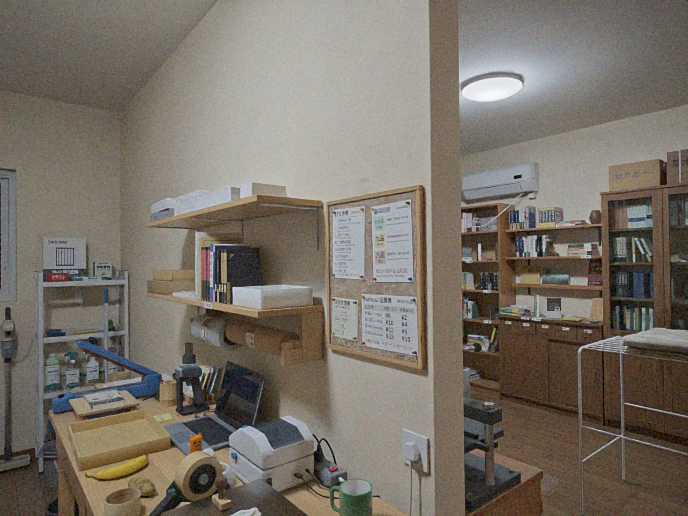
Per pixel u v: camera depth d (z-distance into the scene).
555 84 3.139
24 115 3.224
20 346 3.189
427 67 1.099
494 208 4.885
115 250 3.589
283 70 1.631
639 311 3.634
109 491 1.229
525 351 4.270
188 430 1.639
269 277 1.713
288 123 1.604
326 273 1.426
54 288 3.324
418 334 1.102
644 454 3.191
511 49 2.610
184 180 2.445
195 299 1.719
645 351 2.240
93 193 3.496
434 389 1.087
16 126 3.194
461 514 1.146
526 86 3.170
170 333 2.633
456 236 1.150
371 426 1.261
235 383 1.749
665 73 2.972
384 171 1.218
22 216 3.208
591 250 3.992
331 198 1.405
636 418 3.542
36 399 3.220
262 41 1.754
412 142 1.138
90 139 3.489
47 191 3.305
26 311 3.214
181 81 2.480
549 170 4.447
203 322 1.852
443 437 1.105
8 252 3.241
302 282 1.535
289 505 1.012
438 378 1.096
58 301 3.339
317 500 1.172
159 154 2.796
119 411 1.896
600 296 4.076
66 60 2.691
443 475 1.103
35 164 3.261
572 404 3.950
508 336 4.409
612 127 3.999
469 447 1.303
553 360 4.082
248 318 1.851
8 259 3.241
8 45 2.500
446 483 1.109
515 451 3.264
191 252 2.363
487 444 1.308
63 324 3.356
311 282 1.492
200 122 2.261
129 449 1.429
